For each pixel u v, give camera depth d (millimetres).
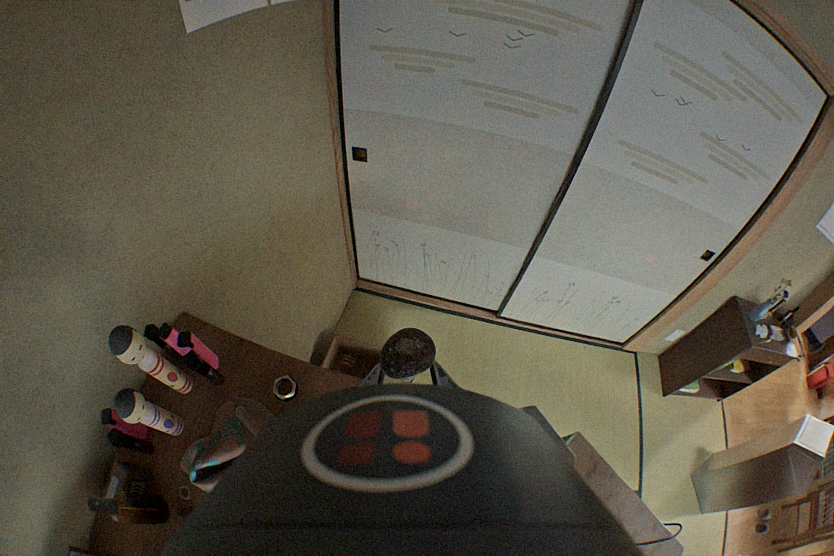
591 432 1330
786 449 560
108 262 318
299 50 647
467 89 843
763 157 594
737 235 855
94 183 263
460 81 827
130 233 355
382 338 1593
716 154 684
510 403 1424
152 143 351
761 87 445
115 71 228
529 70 747
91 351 291
